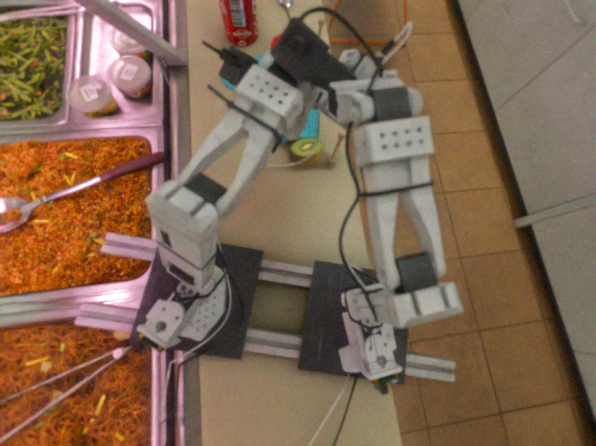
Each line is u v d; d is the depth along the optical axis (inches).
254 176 11.23
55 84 25.67
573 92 45.13
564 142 47.22
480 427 48.68
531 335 53.48
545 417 50.10
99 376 21.67
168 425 20.52
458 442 47.77
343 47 66.09
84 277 22.04
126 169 23.78
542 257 53.20
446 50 68.87
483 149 62.79
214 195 10.44
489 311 53.87
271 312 19.65
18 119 25.04
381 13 69.83
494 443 48.27
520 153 55.52
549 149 49.80
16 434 20.05
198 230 9.47
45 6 27.90
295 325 19.59
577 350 48.69
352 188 22.54
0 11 27.77
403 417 47.91
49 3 27.76
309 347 17.99
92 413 20.80
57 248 22.24
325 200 22.07
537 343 53.21
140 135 25.27
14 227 22.24
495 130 64.11
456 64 68.08
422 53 67.91
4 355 21.44
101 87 25.34
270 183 21.99
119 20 19.52
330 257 21.00
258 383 18.48
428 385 49.54
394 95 9.33
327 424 18.28
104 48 27.86
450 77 66.92
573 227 47.20
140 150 24.57
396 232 55.99
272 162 22.44
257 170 11.15
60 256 21.60
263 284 20.07
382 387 15.16
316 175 22.52
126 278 22.46
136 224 23.36
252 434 17.75
